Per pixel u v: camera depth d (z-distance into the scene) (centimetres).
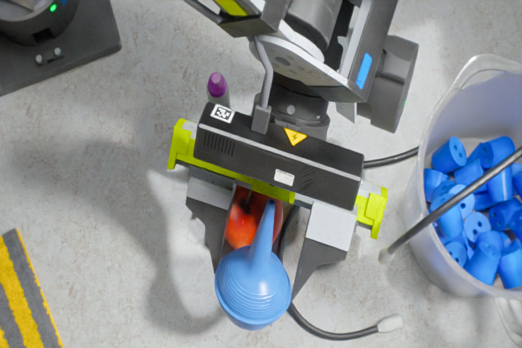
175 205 84.4
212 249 74.9
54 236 84.0
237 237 78.8
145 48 87.1
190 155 72.8
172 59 86.9
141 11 87.8
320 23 60.7
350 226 71.3
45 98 86.3
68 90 86.4
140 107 86.1
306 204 73.0
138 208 84.4
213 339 82.2
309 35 62.1
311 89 68.0
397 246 69.8
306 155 62.1
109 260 83.5
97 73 86.7
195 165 73.3
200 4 59.0
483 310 82.4
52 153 85.4
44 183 84.9
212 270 83.3
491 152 79.3
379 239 83.7
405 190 84.4
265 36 60.4
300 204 73.1
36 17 80.2
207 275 83.2
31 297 82.6
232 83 86.4
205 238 83.8
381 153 85.1
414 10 87.5
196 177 73.2
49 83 86.6
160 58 86.9
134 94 86.3
